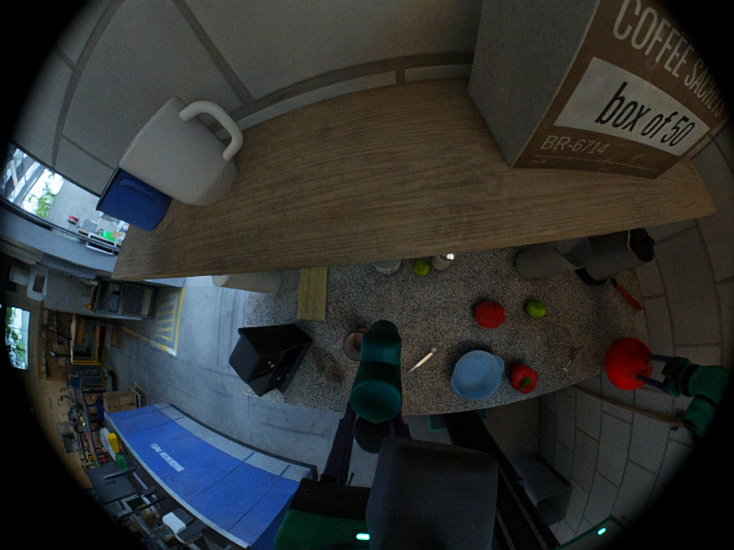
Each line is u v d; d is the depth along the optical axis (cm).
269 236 12.4
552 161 9.5
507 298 48.5
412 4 9.9
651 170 7.1
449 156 12.1
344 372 49.4
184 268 13.3
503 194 10.3
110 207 11.1
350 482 85.8
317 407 46.4
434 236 10.2
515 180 10.5
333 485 5.5
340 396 46.9
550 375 37.6
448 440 95.3
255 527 34.0
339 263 12.1
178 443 75.7
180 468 52.9
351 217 11.6
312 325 56.3
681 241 19.9
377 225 11.1
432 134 13.2
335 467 7.3
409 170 12.2
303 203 12.9
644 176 8.0
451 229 10.1
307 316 56.9
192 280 188.7
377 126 14.7
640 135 5.2
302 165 14.5
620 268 31.2
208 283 181.1
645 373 17.2
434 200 11.0
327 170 13.7
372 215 11.4
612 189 8.7
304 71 15.4
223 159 14.0
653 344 26.9
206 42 9.7
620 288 38.4
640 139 5.4
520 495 22.7
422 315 51.7
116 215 12.3
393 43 13.5
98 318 207.9
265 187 14.5
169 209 18.1
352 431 11.0
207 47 10.2
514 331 44.8
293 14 9.9
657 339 25.7
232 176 15.8
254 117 19.6
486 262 53.5
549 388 36.3
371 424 16.9
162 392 138.4
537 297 46.5
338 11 10.3
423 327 50.4
